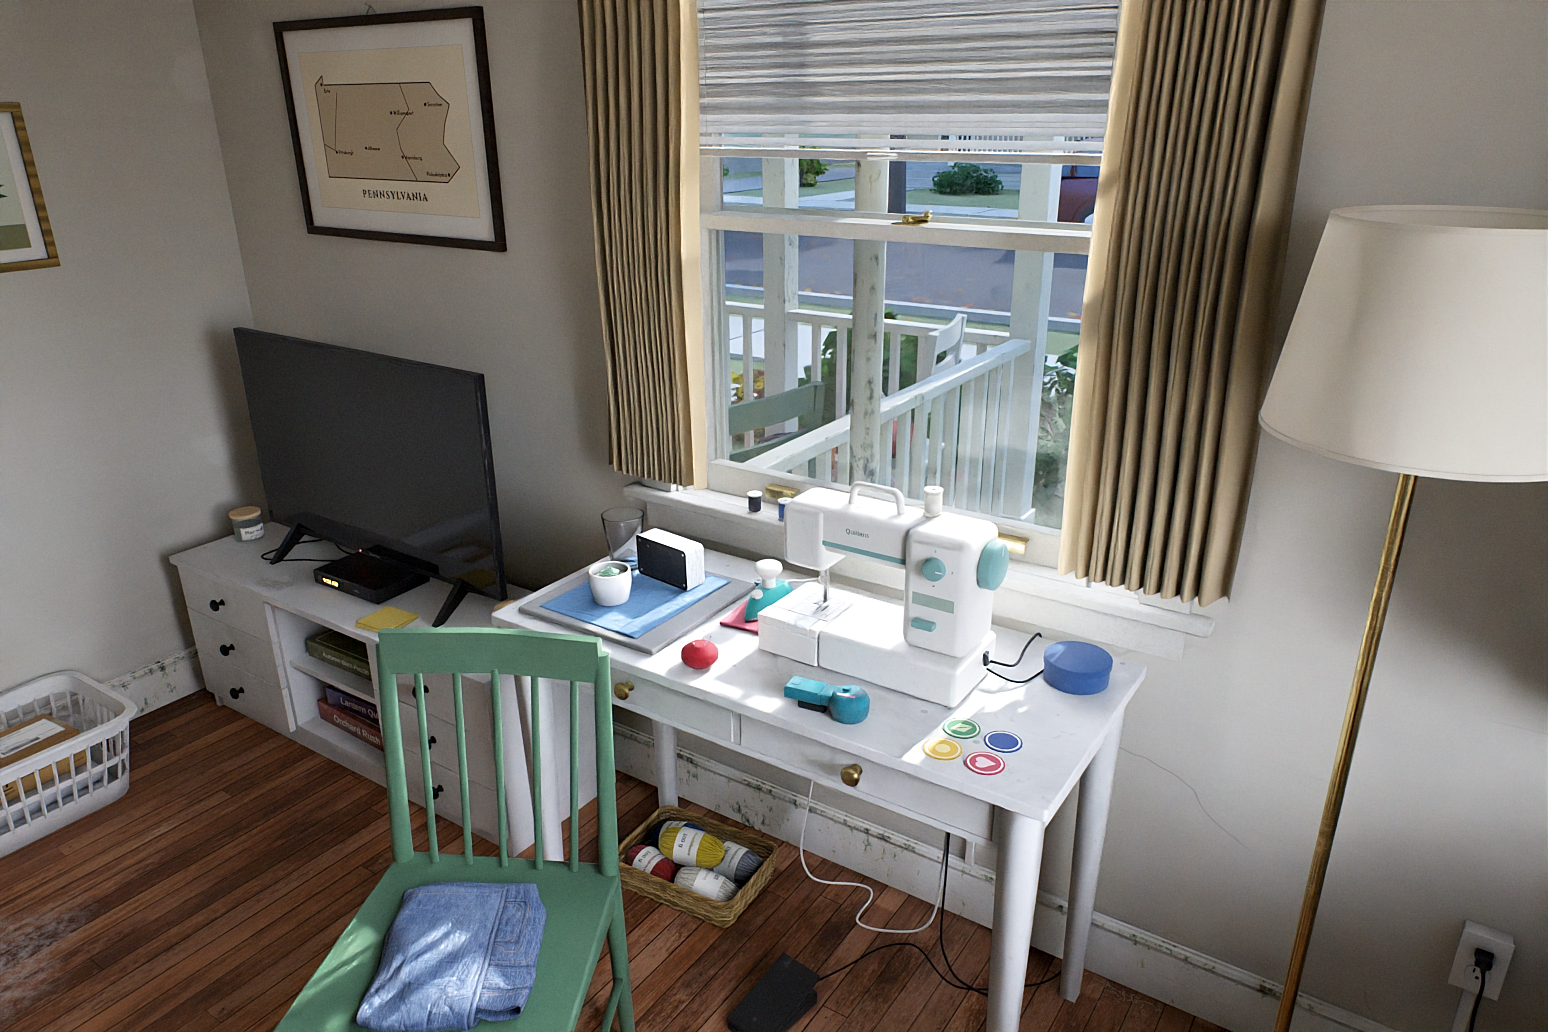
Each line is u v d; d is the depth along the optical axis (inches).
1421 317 46.87
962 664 68.17
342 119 105.65
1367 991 74.49
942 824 65.33
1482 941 67.73
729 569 89.64
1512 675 63.13
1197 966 80.90
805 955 88.49
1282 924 76.51
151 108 112.44
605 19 80.76
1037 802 59.53
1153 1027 81.34
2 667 111.42
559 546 108.12
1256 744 73.35
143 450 118.92
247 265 123.51
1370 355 48.54
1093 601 74.92
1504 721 64.16
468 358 106.85
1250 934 78.19
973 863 90.45
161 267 116.54
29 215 104.88
